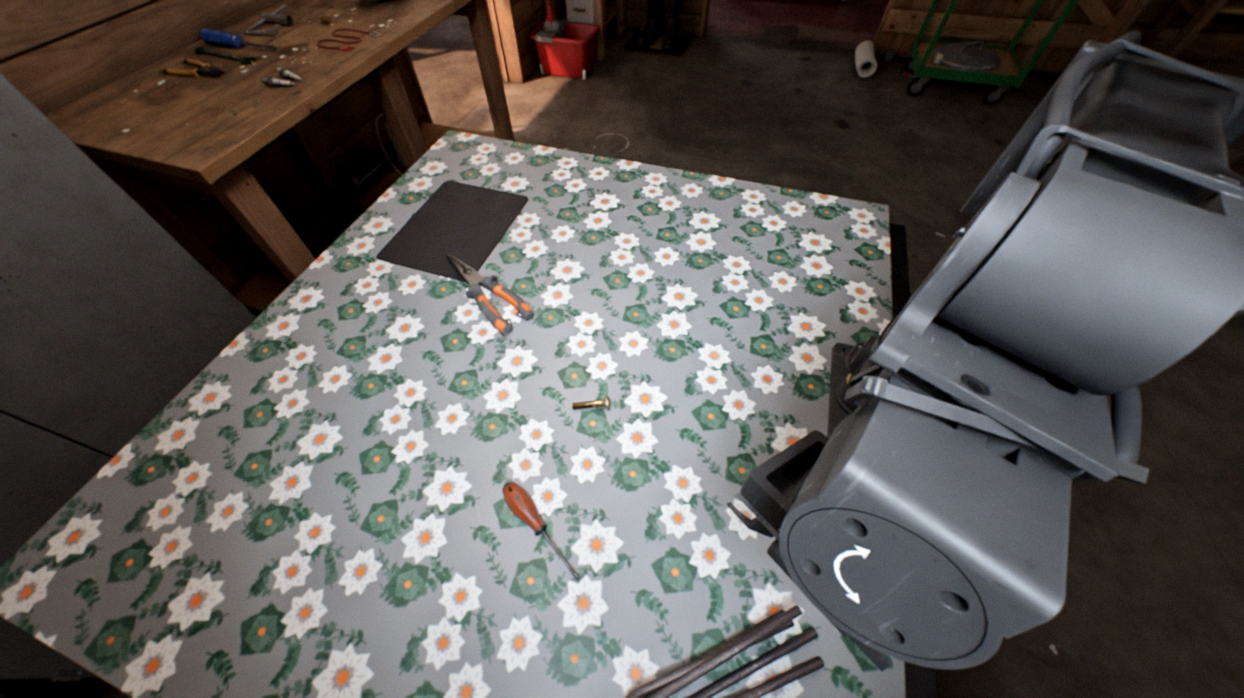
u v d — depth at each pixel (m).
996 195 0.143
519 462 0.604
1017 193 0.142
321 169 1.655
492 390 0.672
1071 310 0.130
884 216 0.877
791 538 0.155
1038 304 0.135
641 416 0.638
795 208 0.900
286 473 0.605
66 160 0.768
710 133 2.498
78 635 0.501
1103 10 2.466
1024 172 0.163
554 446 0.616
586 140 2.498
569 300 0.774
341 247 0.875
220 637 0.496
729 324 0.731
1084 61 0.200
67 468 0.874
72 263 0.807
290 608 0.510
